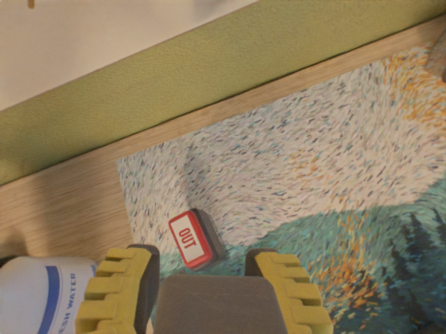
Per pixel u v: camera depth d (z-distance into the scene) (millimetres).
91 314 131
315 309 141
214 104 523
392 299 428
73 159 561
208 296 82
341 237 452
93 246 528
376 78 475
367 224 448
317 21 419
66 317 452
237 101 515
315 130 482
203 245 415
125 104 470
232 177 497
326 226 459
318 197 467
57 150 534
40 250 547
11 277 398
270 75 500
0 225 571
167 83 452
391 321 425
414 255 431
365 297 435
